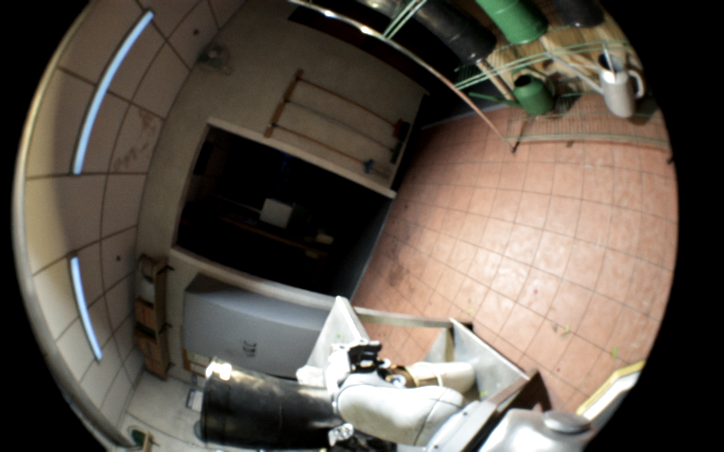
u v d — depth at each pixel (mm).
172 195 1639
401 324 768
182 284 1789
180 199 1681
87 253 708
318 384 532
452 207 1449
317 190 7453
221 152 3706
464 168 1435
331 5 1697
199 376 1967
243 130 1755
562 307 495
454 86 789
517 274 804
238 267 6944
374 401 112
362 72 1973
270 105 1789
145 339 1416
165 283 1718
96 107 463
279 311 1922
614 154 315
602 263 355
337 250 3434
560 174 671
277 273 6411
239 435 201
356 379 134
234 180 5733
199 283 1672
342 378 140
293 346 1825
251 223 3463
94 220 791
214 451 988
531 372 433
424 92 2218
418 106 2225
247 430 216
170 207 1649
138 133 1122
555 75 543
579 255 493
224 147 3759
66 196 413
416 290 1494
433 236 1545
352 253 2848
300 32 1689
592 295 361
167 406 1239
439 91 2068
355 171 2146
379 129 2141
